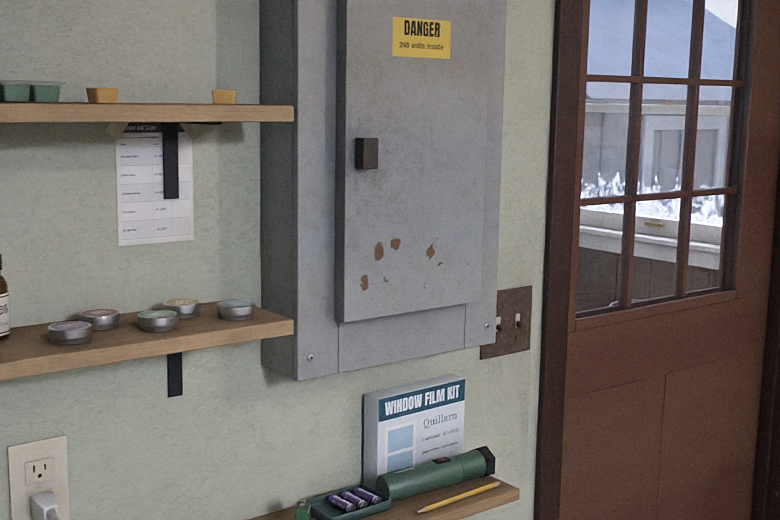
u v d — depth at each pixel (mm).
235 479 1349
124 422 1234
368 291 1296
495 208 1453
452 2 1316
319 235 1264
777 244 2317
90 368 1196
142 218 1210
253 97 1284
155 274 1233
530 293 1657
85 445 1206
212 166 1261
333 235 1277
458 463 1489
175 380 1265
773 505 2397
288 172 1248
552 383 1709
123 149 1183
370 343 1341
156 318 1111
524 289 1646
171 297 1251
